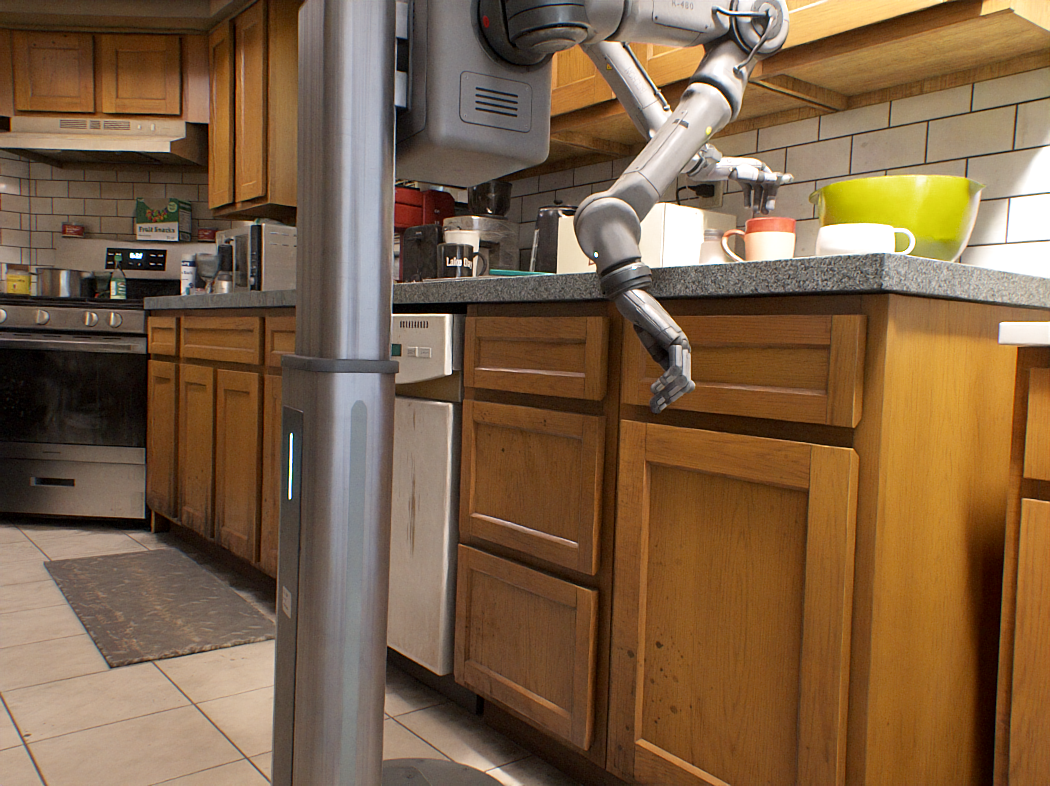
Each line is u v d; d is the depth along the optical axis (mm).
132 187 4154
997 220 1571
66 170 4182
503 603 1671
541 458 1578
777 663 1191
